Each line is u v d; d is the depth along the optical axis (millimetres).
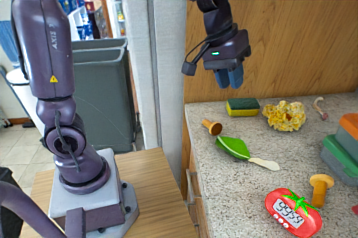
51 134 383
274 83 688
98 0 2979
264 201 429
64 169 444
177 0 547
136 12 565
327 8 543
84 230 439
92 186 482
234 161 515
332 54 627
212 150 549
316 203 400
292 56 626
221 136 557
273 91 709
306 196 431
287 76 671
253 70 654
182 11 565
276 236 375
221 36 402
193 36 579
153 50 646
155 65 680
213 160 522
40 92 333
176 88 730
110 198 480
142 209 661
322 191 407
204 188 462
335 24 570
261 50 611
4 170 1233
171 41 618
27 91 1661
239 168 498
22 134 2290
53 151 409
